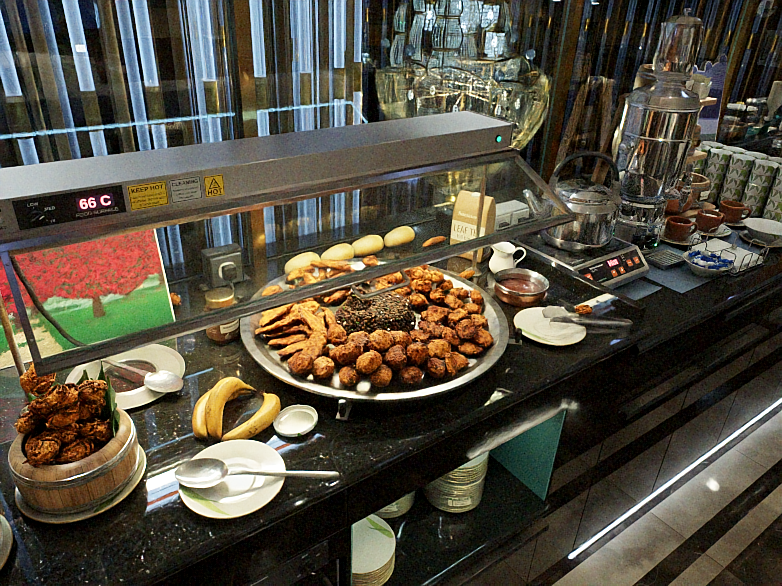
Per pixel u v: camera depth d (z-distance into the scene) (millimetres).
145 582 846
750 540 2067
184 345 1356
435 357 1230
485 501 1635
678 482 2294
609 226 1740
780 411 2698
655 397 1721
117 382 1229
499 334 1336
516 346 1399
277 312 1313
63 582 832
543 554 1800
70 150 1488
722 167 2438
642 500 2209
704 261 1877
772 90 3910
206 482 976
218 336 1345
